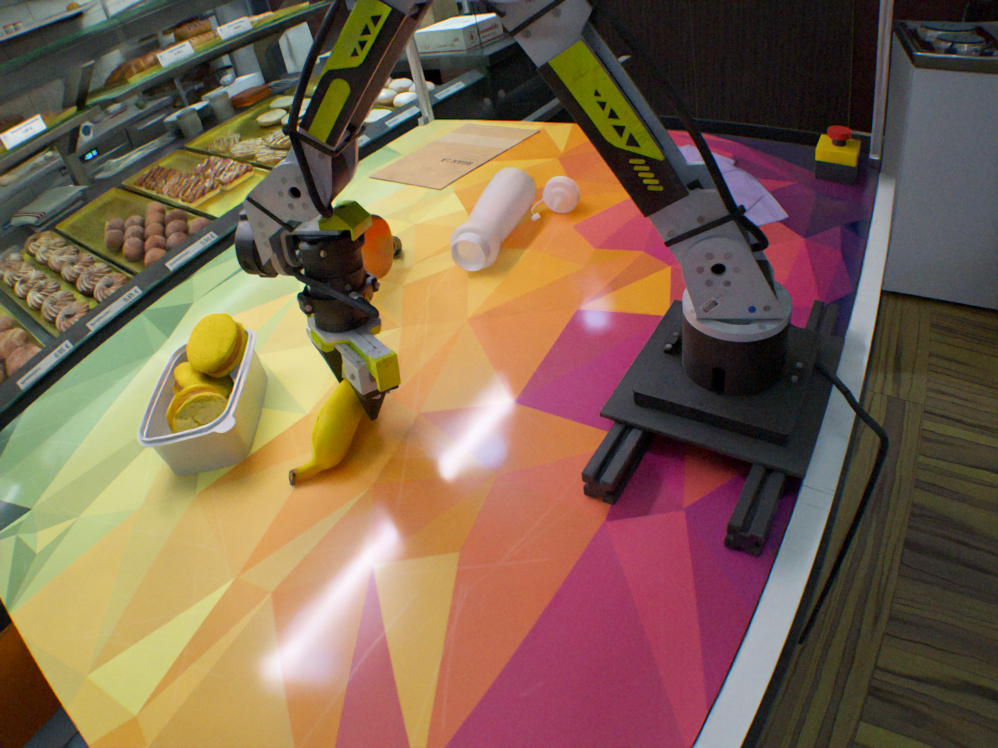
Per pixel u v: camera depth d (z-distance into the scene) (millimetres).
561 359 669
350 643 459
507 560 493
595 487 509
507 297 779
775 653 388
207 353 673
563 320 721
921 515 1347
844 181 857
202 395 629
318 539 544
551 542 498
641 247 812
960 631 1098
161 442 592
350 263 548
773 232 785
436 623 461
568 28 358
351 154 514
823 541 1376
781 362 522
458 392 660
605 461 518
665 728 365
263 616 489
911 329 1852
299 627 476
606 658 413
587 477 506
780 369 522
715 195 413
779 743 1049
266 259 539
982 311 1837
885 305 1969
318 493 587
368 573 507
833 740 1019
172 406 627
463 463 583
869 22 2460
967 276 1784
